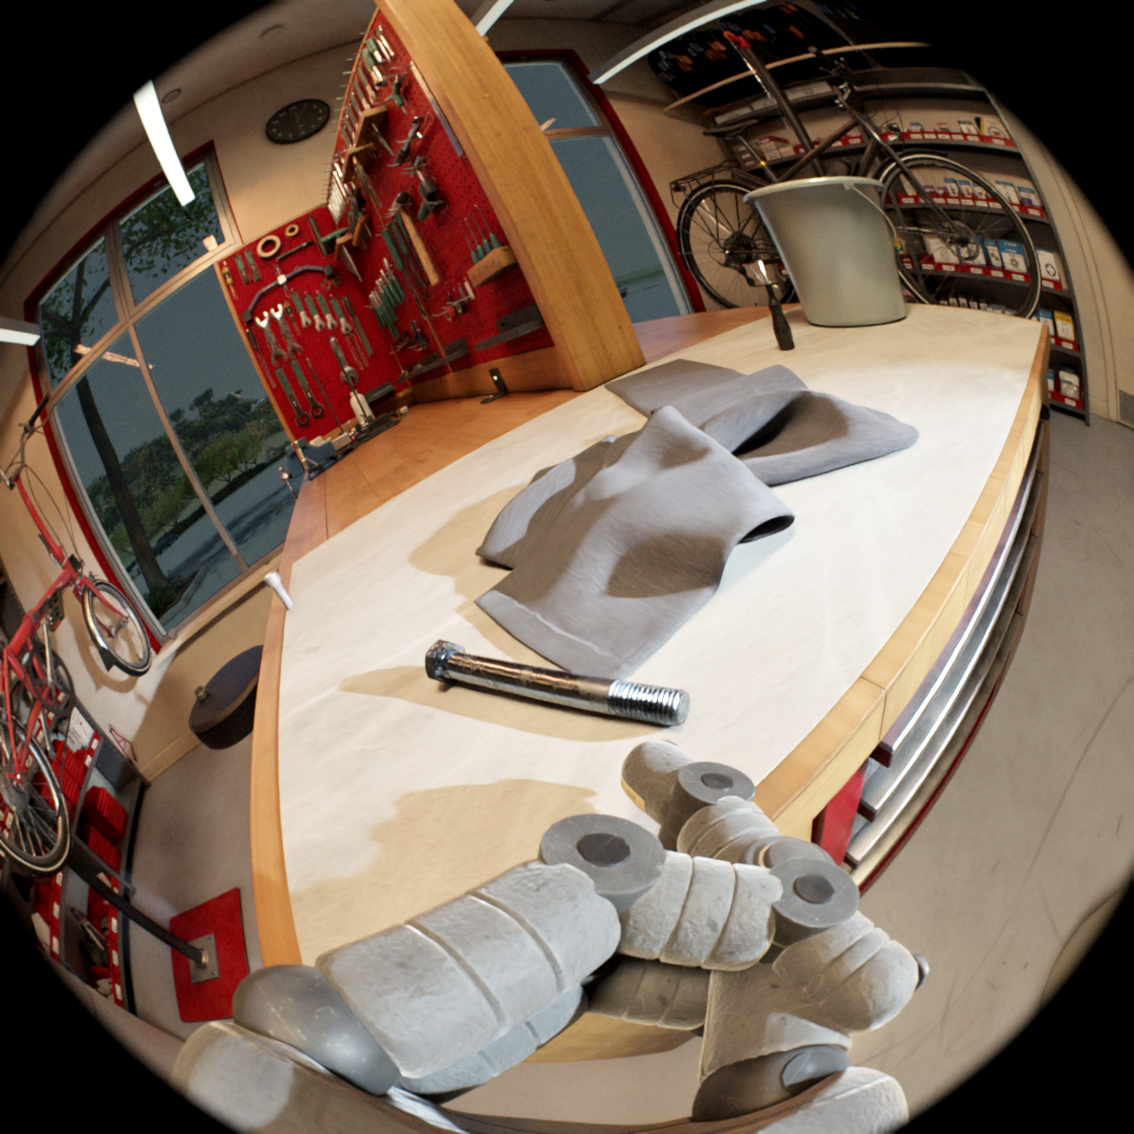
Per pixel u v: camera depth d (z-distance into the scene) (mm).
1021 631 758
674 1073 478
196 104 746
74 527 1460
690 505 274
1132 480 806
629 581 273
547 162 612
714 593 244
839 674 174
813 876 70
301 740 276
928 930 498
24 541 1229
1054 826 446
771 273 3007
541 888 65
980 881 503
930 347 448
